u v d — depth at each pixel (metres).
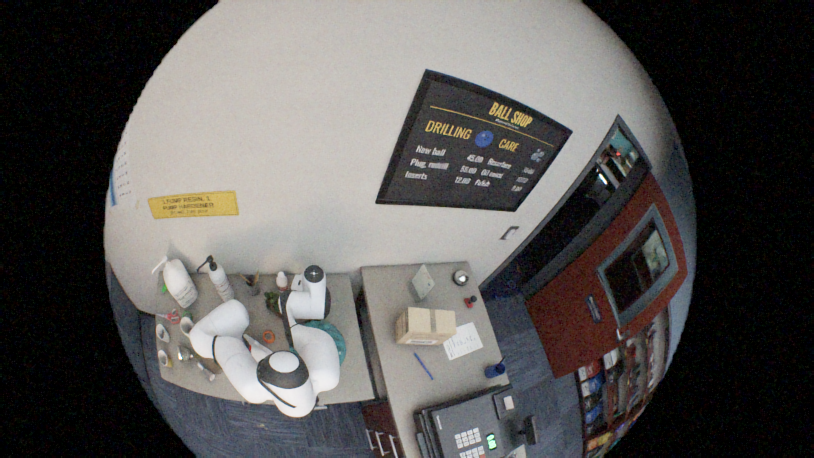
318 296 0.864
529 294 2.689
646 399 0.781
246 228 0.895
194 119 0.478
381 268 1.312
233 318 0.644
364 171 0.837
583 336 1.937
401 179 0.894
